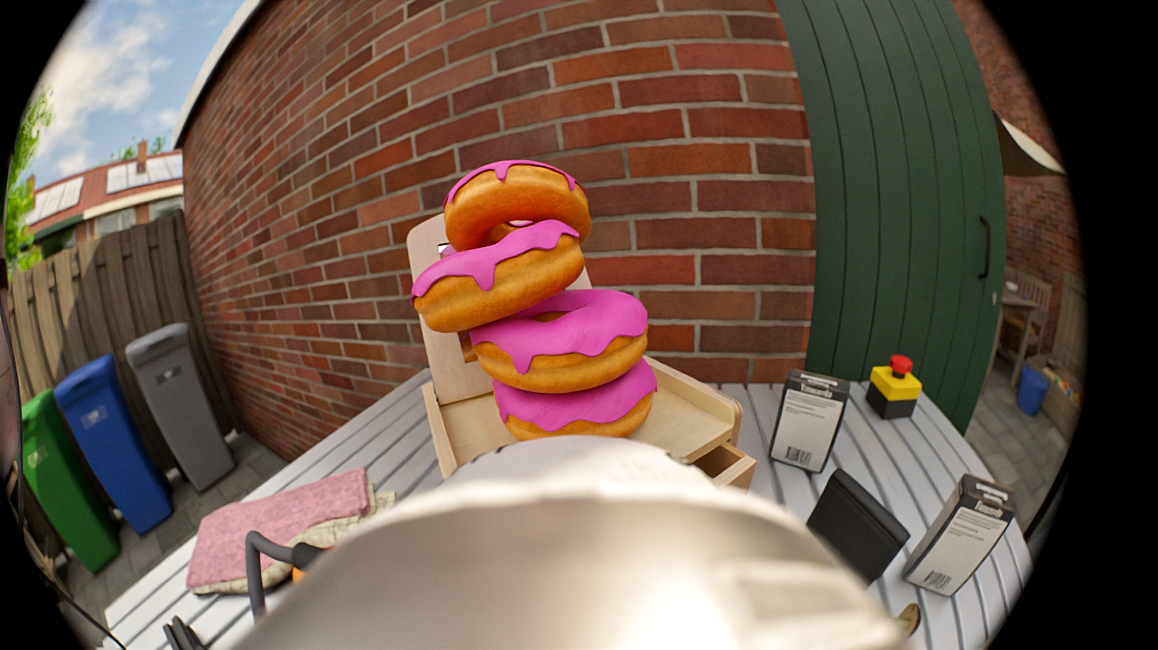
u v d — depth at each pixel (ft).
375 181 2.360
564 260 0.530
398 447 1.467
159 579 0.448
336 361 3.315
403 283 2.565
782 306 1.606
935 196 1.241
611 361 0.516
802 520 0.735
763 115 1.310
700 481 0.186
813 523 0.674
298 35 2.166
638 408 0.573
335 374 3.411
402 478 1.252
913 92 1.016
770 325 1.667
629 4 1.321
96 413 2.070
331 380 3.494
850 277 2.020
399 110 2.080
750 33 1.137
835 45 1.338
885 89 1.215
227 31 2.283
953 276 1.286
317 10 1.985
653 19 1.317
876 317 1.931
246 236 3.493
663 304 1.885
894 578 0.367
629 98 1.560
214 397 5.847
